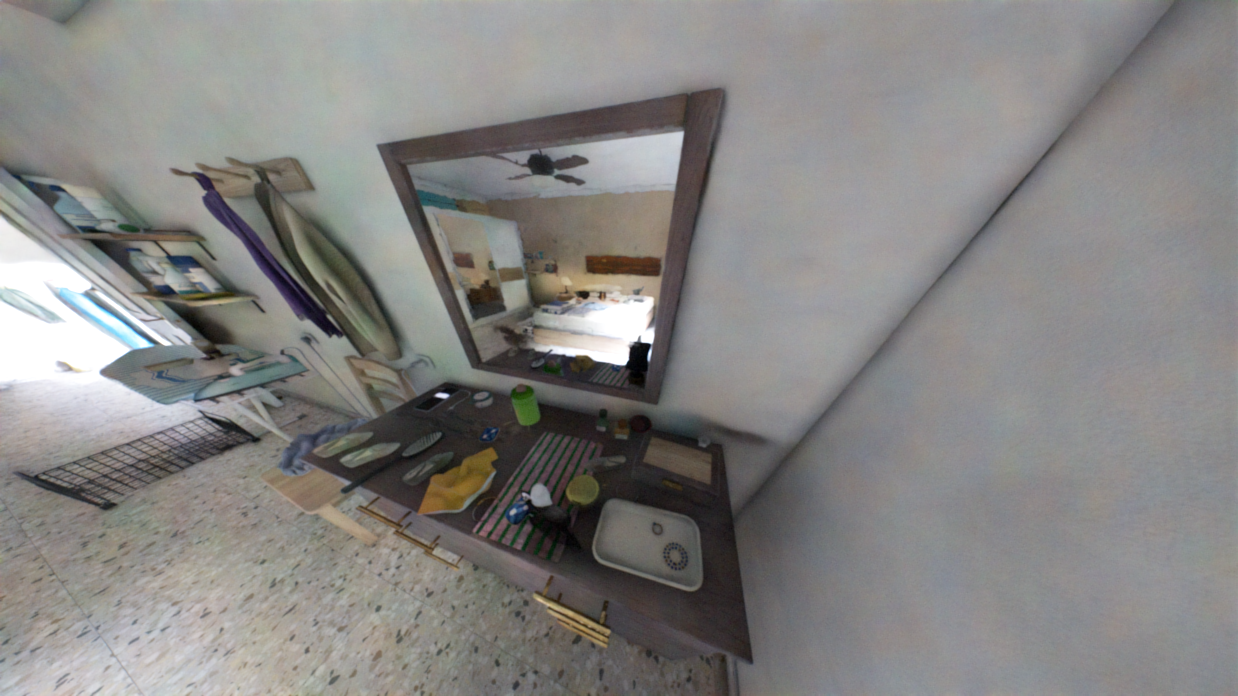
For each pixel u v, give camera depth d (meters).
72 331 2.328
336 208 0.677
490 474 0.559
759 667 0.595
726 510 0.531
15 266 2.082
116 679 0.693
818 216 0.375
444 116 0.459
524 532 0.480
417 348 0.968
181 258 1.032
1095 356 0.219
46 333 2.233
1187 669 0.159
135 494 1.205
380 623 0.804
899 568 0.338
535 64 0.377
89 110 0.768
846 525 0.438
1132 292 0.208
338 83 0.485
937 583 0.294
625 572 0.426
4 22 0.669
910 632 0.310
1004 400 0.271
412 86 0.447
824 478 0.517
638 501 0.547
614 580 0.415
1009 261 0.293
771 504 0.702
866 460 0.427
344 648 0.753
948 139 0.298
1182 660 0.161
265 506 1.159
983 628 0.250
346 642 0.765
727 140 0.358
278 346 1.454
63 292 2.217
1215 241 0.179
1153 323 0.196
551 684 0.697
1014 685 0.224
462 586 0.896
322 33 0.444
